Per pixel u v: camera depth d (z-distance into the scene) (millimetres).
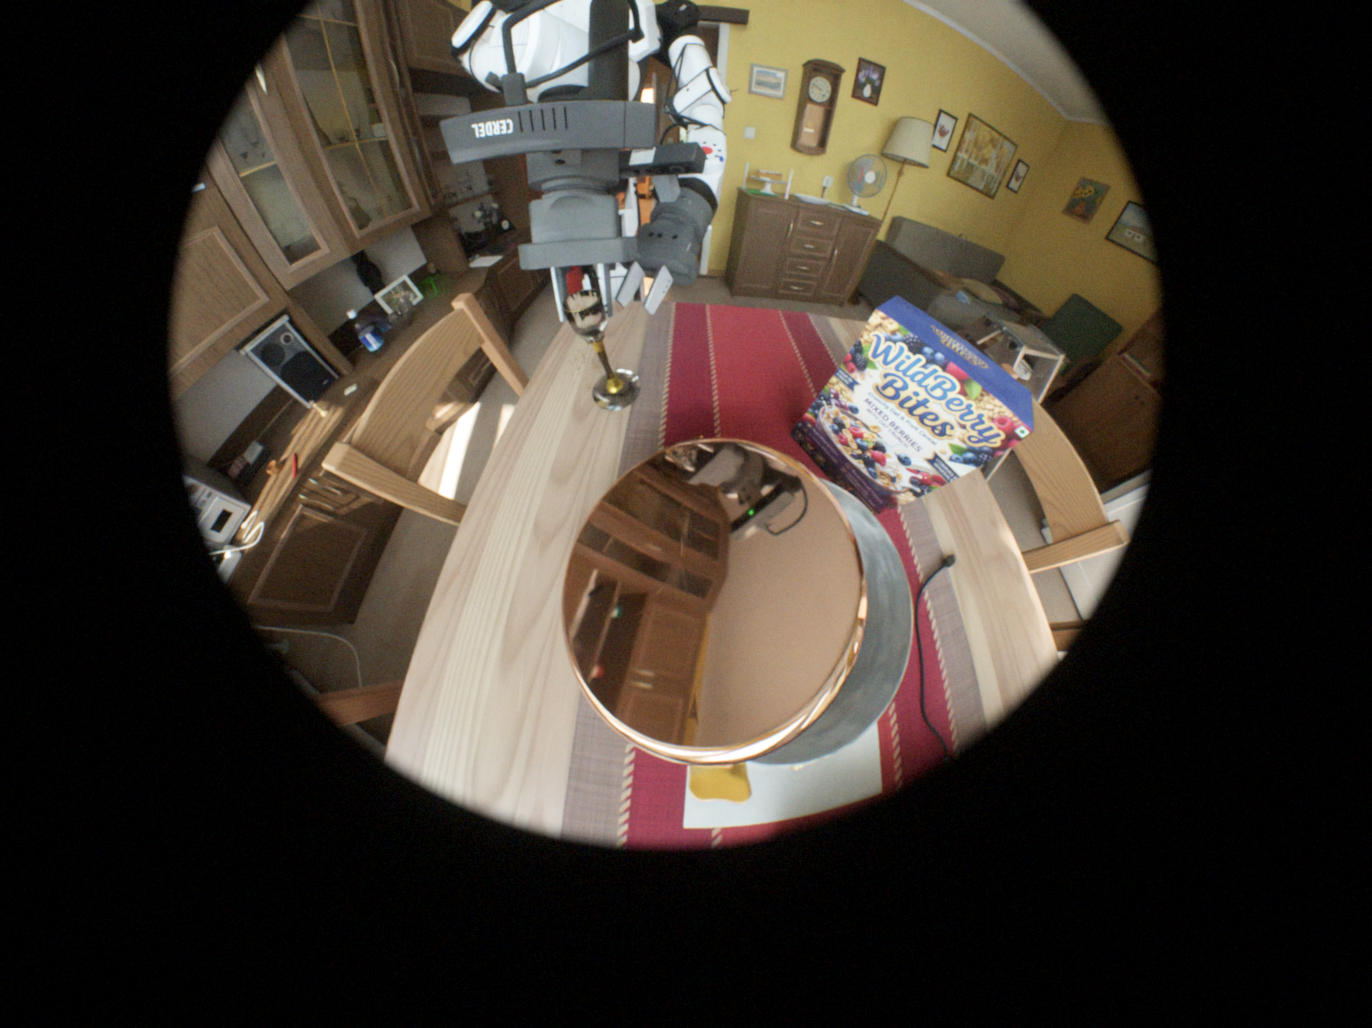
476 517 208
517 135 101
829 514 117
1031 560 130
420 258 1164
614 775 61
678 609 109
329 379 556
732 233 1976
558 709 96
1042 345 482
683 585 120
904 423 159
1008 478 750
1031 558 131
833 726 62
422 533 663
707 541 138
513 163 1532
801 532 117
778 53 1048
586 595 132
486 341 406
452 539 677
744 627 89
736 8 837
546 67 127
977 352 127
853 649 62
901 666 73
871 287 1971
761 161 1588
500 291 1418
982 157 1115
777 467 159
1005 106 775
